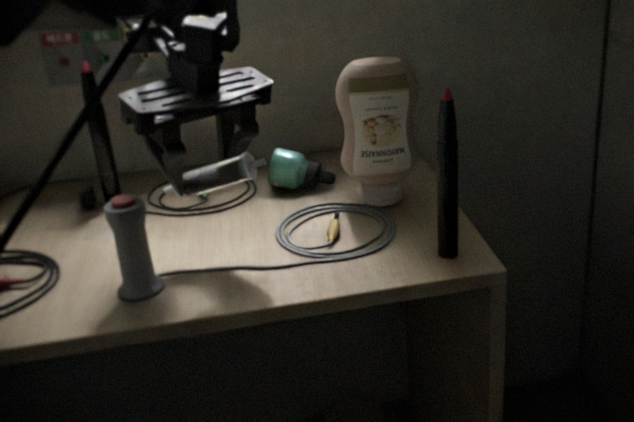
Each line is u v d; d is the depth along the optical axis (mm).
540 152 1158
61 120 950
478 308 768
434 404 1062
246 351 1159
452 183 702
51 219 853
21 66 912
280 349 1174
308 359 1196
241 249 768
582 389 1332
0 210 882
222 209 861
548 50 1093
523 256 1229
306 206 860
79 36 883
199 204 870
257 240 787
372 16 1003
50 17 322
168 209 866
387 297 687
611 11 1085
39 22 329
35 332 630
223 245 778
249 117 713
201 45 639
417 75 1054
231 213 855
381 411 1007
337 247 766
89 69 826
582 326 1333
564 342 1328
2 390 1076
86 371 1100
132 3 349
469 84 1081
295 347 1180
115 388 1124
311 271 719
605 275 1208
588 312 1291
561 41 1092
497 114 1112
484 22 1049
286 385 1205
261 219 837
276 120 1025
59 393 1102
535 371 1337
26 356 615
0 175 957
